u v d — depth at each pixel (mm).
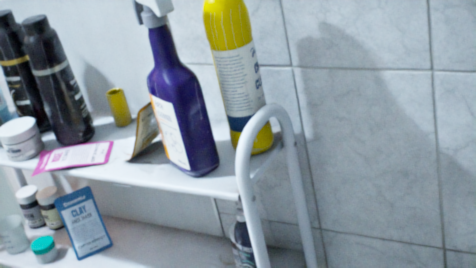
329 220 1070
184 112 871
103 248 1248
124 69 1134
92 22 1113
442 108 869
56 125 1068
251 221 878
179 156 922
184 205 1245
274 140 976
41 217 1356
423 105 880
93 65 1167
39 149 1095
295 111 989
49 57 1019
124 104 1110
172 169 961
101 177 990
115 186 1319
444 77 845
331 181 1026
